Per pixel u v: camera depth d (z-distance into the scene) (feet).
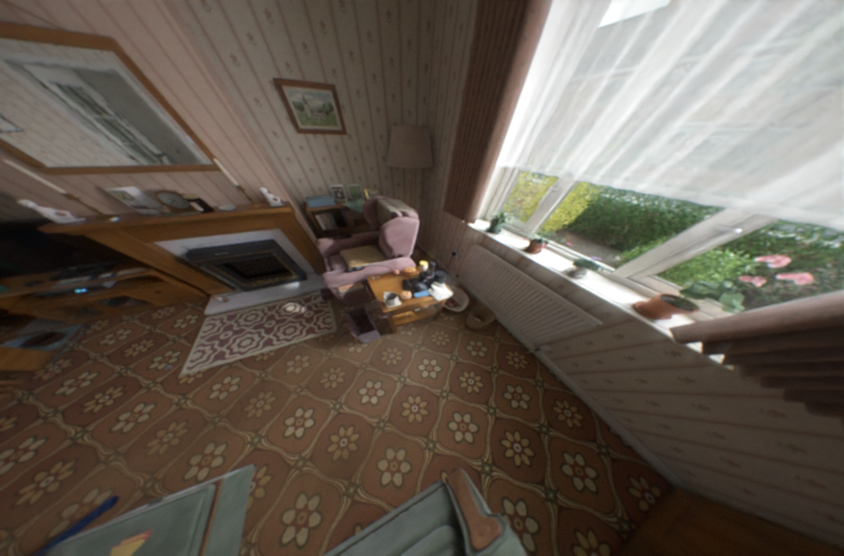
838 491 1.661
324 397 3.678
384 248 5.117
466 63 3.090
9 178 2.725
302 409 3.510
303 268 6.347
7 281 3.927
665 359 2.361
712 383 2.080
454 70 3.339
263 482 2.776
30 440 3.057
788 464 1.844
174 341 4.518
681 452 2.625
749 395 1.884
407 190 6.139
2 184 2.746
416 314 4.780
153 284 4.601
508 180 3.947
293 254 5.597
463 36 2.953
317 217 5.159
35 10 1.924
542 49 2.414
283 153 4.192
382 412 3.512
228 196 3.876
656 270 2.543
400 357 4.377
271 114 3.629
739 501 2.286
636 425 3.038
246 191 3.916
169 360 4.154
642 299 2.642
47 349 4.256
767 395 1.788
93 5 1.999
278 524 2.487
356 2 2.950
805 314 1.334
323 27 3.032
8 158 2.585
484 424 3.415
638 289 2.751
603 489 2.827
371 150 4.775
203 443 3.094
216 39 2.791
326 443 3.141
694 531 2.216
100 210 3.357
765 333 1.475
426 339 4.779
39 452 2.951
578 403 3.733
